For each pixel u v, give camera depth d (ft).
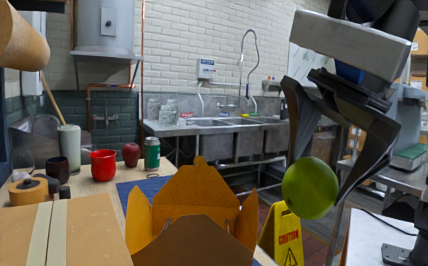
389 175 3.370
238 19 8.934
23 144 2.821
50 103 6.084
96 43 5.143
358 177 0.677
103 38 5.165
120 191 2.342
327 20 0.513
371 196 9.458
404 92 3.785
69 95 6.326
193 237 1.099
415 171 3.567
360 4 0.589
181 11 7.685
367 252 1.516
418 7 0.644
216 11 8.393
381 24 0.637
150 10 7.158
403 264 1.299
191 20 7.927
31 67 1.891
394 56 0.410
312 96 0.835
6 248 0.766
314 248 6.141
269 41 9.958
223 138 6.965
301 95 0.761
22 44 1.323
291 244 4.395
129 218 1.255
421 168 3.733
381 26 0.636
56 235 0.915
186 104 8.142
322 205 0.781
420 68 8.137
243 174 10.386
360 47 0.464
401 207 4.535
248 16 9.171
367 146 0.598
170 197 1.663
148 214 1.607
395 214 4.652
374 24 0.654
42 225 0.966
